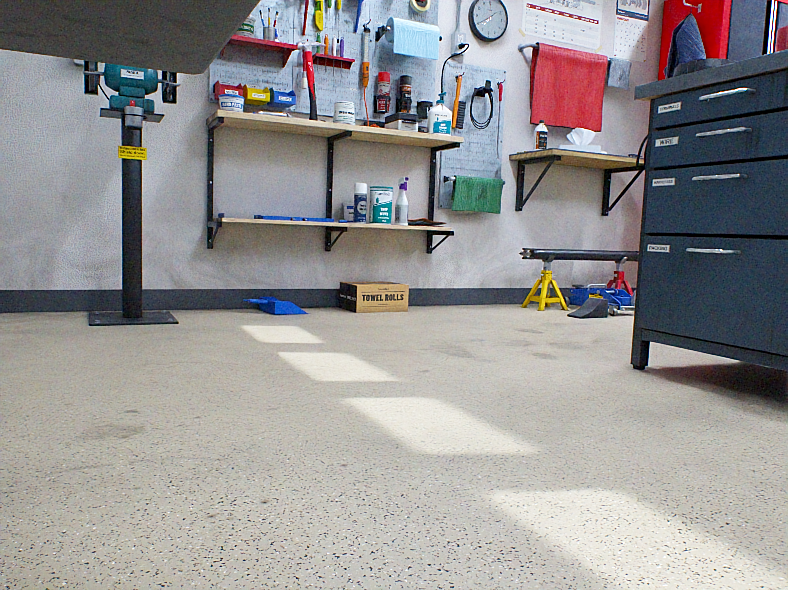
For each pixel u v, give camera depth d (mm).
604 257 3904
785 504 1044
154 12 265
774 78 1640
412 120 3273
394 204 3572
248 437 1276
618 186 4242
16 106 2769
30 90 2784
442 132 3392
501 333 2764
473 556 837
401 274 3637
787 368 1642
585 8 3974
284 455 1183
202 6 256
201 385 1676
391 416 1459
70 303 2937
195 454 1171
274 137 3251
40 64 2789
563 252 3769
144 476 1061
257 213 3256
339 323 2881
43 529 867
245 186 3216
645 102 4262
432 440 1300
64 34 302
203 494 998
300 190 3337
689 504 1029
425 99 3561
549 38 3885
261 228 3273
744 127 1716
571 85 3876
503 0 3725
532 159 3757
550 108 3831
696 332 1858
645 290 2026
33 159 2817
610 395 1733
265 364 1962
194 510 941
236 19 270
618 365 2153
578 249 4156
